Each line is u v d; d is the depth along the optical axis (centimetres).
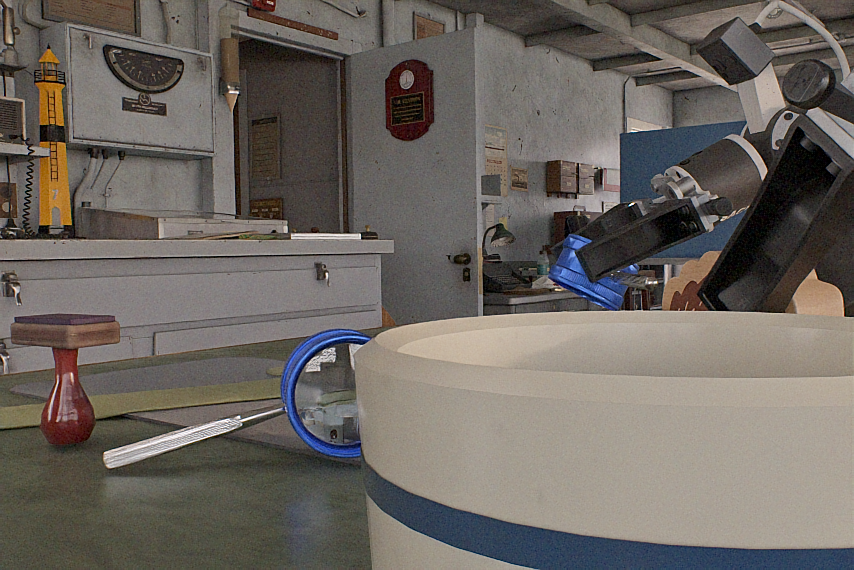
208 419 49.1
